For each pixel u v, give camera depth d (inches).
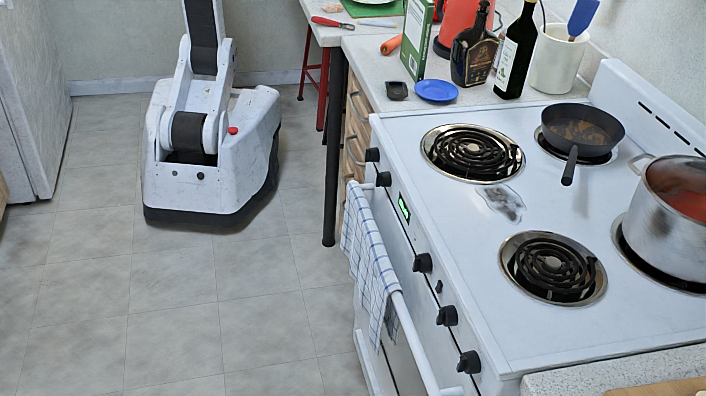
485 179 50.12
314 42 131.15
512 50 58.09
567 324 38.41
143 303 83.10
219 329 80.41
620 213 47.82
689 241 39.36
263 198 98.99
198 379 74.25
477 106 59.61
